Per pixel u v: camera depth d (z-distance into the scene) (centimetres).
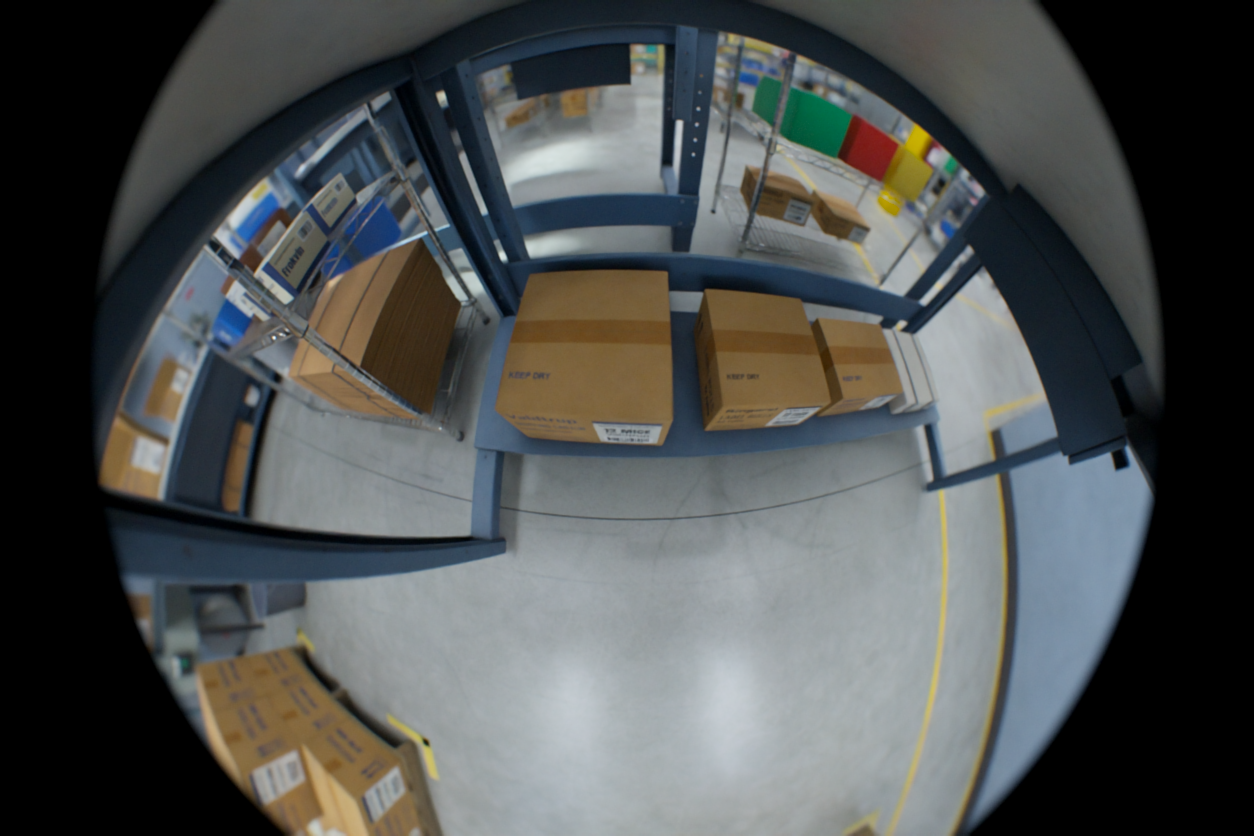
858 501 63.8
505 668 47.6
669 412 45.4
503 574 61.4
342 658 32.4
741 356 52.6
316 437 76.4
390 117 37.5
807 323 55.8
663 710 42.2
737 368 51.5
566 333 52.3
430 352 68.9
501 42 17.9
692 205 80.9
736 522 66.4
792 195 83.4
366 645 40.0
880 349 56.1
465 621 53.4
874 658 36.2
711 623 54.6
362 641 40.3
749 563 61.1
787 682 41.3
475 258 61.4
